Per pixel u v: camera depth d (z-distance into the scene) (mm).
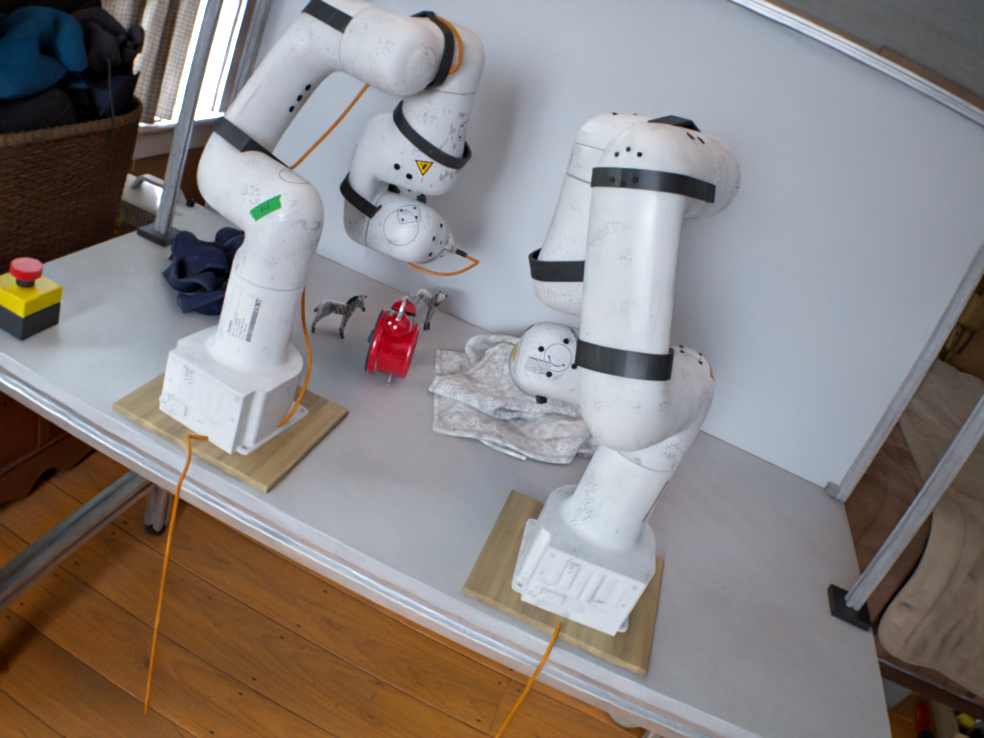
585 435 1093
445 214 1316
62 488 1718
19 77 1158
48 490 1695
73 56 1256
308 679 1536
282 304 819
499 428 1062
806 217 1159
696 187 621
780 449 1301
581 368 669
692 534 1035
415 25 771
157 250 1202
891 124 1074
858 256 1157
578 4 1138
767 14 1052
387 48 760
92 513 1402
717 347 1271
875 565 955
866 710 826
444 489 934
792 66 1086
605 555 781
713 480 1188
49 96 1244
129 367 913
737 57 1104
